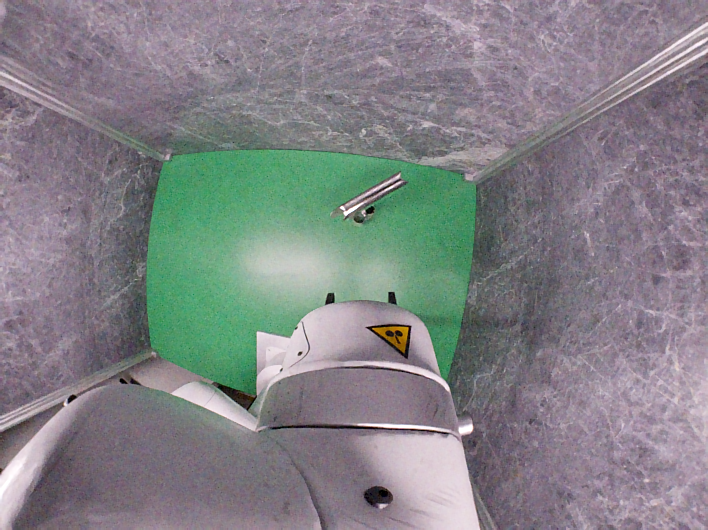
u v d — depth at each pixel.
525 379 0.230
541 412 0.171
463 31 0.119
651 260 0.069
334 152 0.484
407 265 0.483
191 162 0.484
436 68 0.187
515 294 0.307
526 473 0.131
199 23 0.104
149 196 0.461
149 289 0.486
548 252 0.239
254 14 0.115
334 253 0.483
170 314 0.486
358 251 0.483
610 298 0.120
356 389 0.057
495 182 0.396
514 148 0.296
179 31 0.103
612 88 0.069
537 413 0.177
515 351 0.274
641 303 0.076
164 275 0.485
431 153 0.415
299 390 0.059
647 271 0.073
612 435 0.054
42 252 0.122
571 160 0.182
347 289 0.483
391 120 0.324
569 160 0.186
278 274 0.484
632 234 0.094
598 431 0.072
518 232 0.317
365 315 0.104
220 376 0.485
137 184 0.401
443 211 0.482
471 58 0.153
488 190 0.425
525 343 0.256
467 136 0.318
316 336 0.097
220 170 0.484
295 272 0.484
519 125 0.237
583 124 0.141
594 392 0.103
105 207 0.300
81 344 0.210
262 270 0.484
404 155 0.450
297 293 0.484
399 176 0.308
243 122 0.352
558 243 0.219
